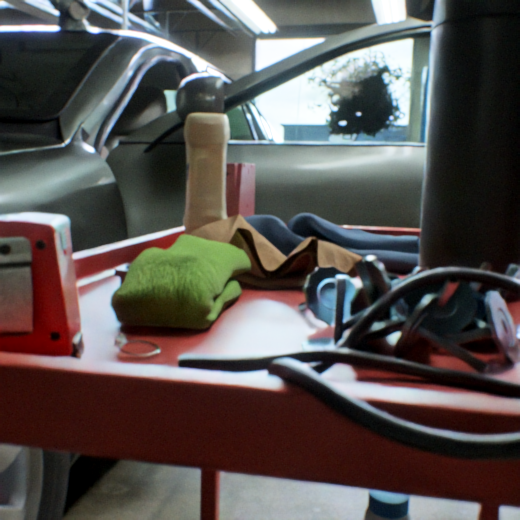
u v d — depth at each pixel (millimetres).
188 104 1385
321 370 282
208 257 400
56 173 1244
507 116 445
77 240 1246
